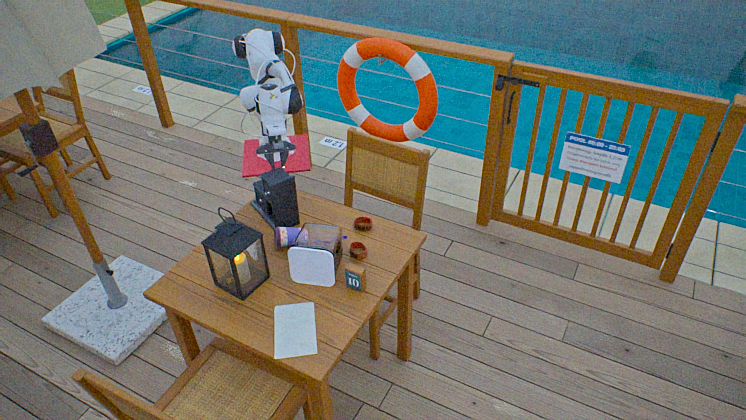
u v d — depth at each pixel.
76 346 2.725
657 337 2.687
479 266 3.083
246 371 2.063
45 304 2.940
